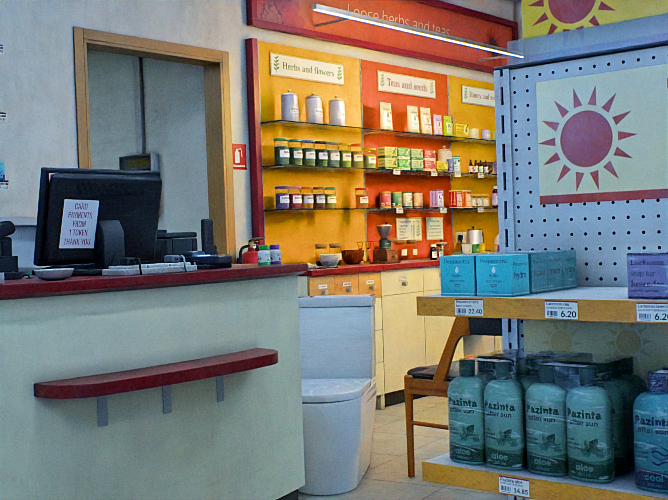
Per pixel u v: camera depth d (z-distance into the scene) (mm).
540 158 1669
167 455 2911
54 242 2925
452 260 1502
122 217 3098
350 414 4067
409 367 6234
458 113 7497
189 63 5608
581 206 1624
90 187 2984
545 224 1668
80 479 2697
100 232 3023
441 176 7305
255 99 5765
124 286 2765
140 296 2846
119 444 2785
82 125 4897
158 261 3387
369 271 5912
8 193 4589
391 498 4027
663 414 1296
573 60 1624
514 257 1443
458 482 1485
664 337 1539
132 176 3108
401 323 6177
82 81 4901
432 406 6097
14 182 4614
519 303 1406
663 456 1297
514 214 1705
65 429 2668
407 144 6983
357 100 6557
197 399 3009
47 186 2908
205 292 3046
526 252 1530
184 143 5992
